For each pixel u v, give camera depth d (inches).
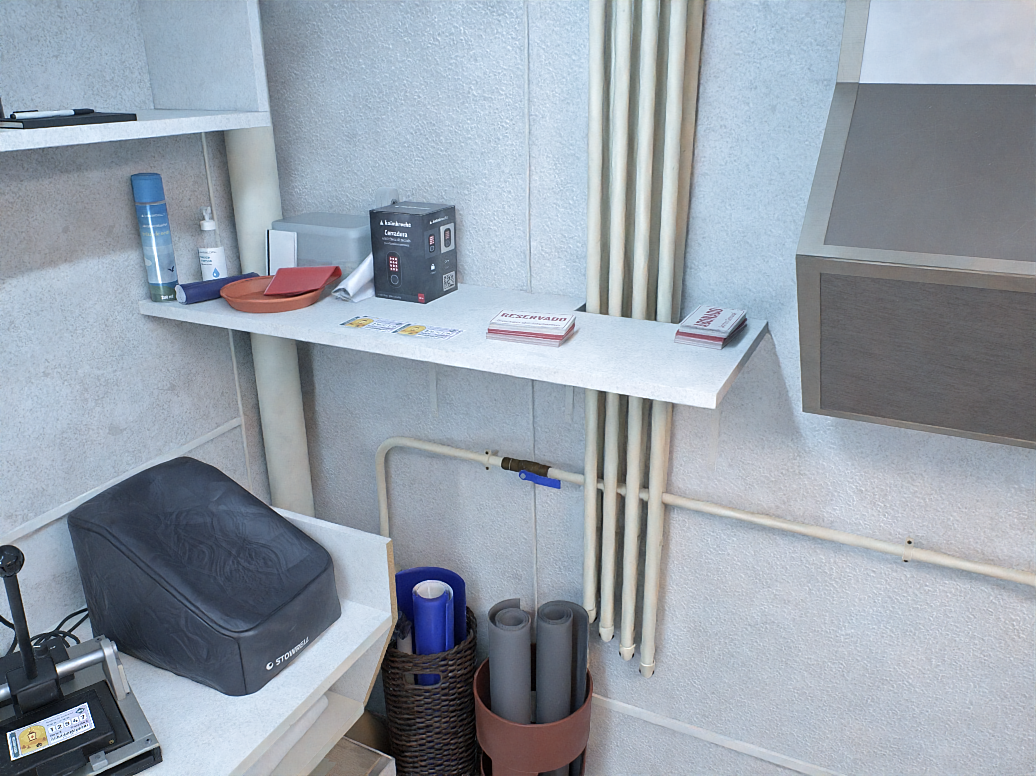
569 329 56.08
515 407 72.27
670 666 74.40
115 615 57.79
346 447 82.65
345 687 69.68
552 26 59.81
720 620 70.49
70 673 52.11
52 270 58.52
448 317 61.09
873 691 66.50
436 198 68.70
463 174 66.88
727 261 60.02
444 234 65.27
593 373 50.09
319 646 60.60
